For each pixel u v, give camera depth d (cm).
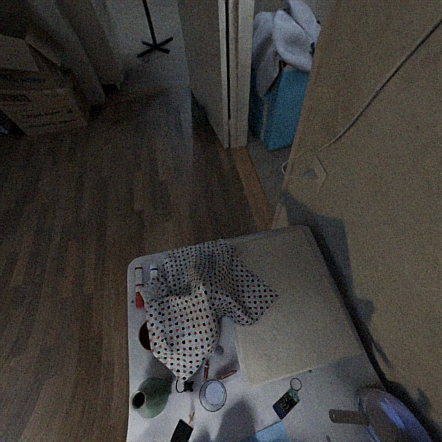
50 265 159.3
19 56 181.9
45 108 215.0
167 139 221.7
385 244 51.7
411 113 39.8
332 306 66.3
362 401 54.7
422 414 54.5
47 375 126.8
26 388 125.4
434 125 37.0
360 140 53.2
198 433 55.7
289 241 77.2
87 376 125.3
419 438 54.1
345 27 51.0
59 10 204.0
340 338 61.9
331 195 69.7
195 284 60.2
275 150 209.9
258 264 73.4
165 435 55.8
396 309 51.9
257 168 199.5
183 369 57.2
